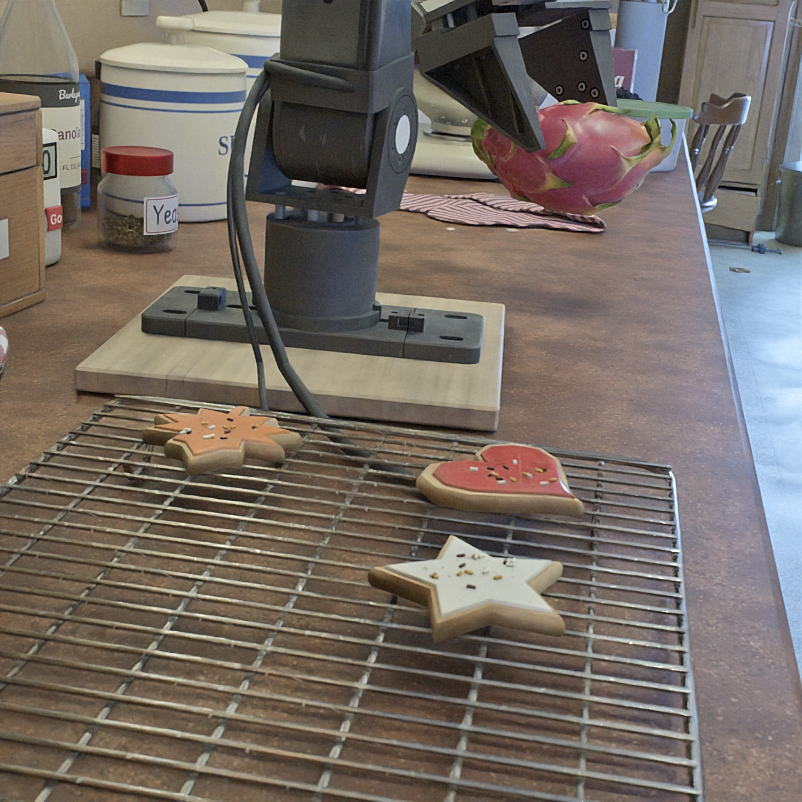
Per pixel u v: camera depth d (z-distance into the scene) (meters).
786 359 4.211
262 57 1.168
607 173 0.815
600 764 0.362
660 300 0.919
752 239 6.156
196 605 0.433
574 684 0.402
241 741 0.359
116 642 0.406
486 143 0.839
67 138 0.961
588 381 0.715
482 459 0.517
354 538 0.494
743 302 4.966
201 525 0.495
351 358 0.675
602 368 0.742
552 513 0.485
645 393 0.702
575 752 0.366
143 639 0.409
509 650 0.420
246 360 0.658
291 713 0.375
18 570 0.411
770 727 0.387
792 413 3.657
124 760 0.320
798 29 6.231
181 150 1.034
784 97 6.338
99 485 0.482
